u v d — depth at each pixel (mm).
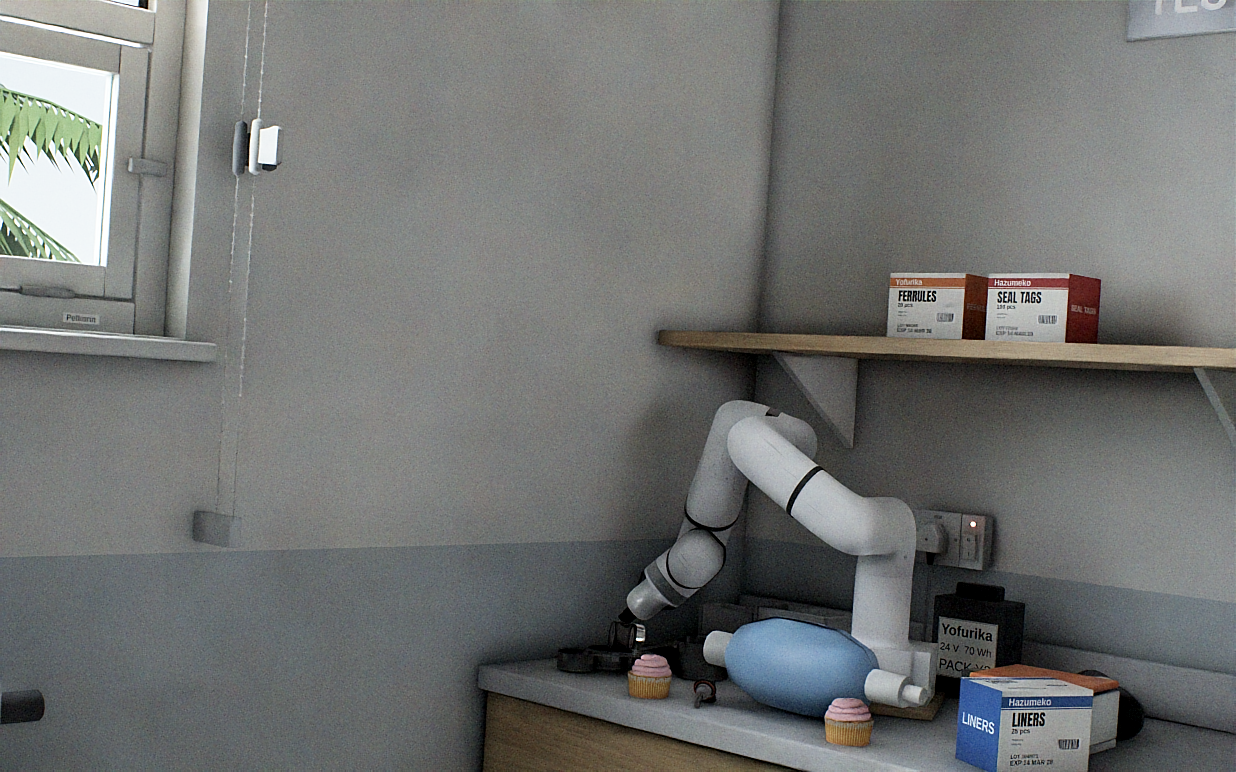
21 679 1997
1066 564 2527
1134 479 2457
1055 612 2537
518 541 2570
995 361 2460
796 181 2915
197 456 2158
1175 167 2431
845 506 2292
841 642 2219
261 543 2235
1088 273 2522
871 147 2808
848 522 2285
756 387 2958
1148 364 2163
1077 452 2523
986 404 2636
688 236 2814
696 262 2832
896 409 2753
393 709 2410
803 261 2898
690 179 2811
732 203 2891
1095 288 2378
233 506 2110
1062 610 2529
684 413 2829
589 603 2688
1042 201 2581
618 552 2730
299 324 2262
